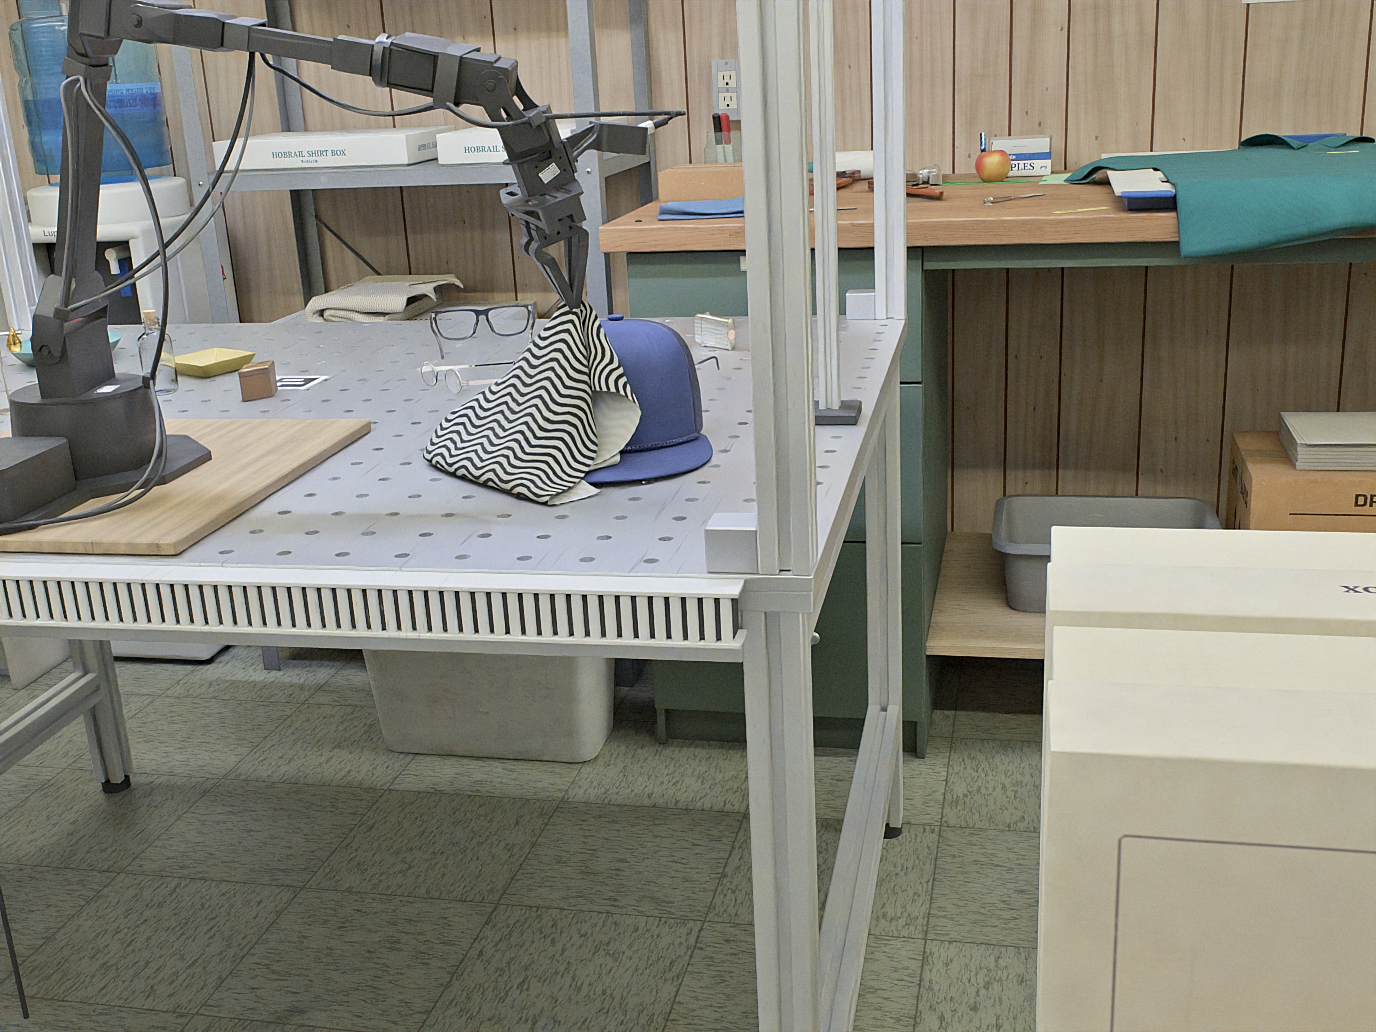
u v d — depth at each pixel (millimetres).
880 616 2171
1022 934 2016
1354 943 777
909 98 2800
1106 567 1031
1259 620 937
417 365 1909
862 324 2018
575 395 1368
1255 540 1077
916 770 2474
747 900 2129
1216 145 2709
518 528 1245
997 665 2859
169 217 2888
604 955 2019
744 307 2319
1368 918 771
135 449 1401
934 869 2182
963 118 2790
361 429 1565
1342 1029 793
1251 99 2673
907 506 2361
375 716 2783
